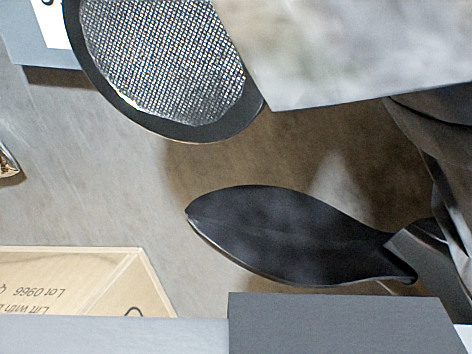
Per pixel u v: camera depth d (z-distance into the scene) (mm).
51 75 425
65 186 462
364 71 155
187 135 281
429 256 325
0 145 456
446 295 328
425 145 197
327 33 153
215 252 440
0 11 395
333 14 151
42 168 462
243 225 316
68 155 449
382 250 331
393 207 379
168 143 416
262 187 327
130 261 454
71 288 453
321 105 162
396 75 153
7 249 505
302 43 156
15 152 465
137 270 456
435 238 325
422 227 326
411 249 326
